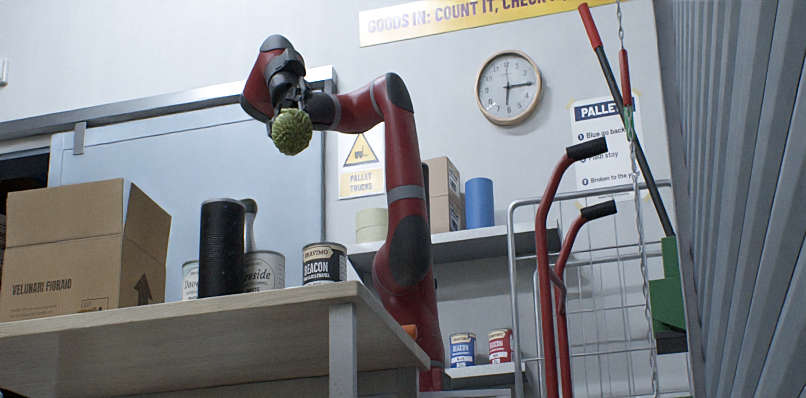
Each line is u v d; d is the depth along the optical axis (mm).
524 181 4375
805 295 712
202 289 2163
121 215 2494
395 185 2714
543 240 2155
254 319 2157
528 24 4583
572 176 4328
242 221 2232
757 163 916
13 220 2554
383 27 4760
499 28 4613
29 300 2487
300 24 4883
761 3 794
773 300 918
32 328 2200
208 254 2178
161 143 4818
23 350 2309
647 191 4227
